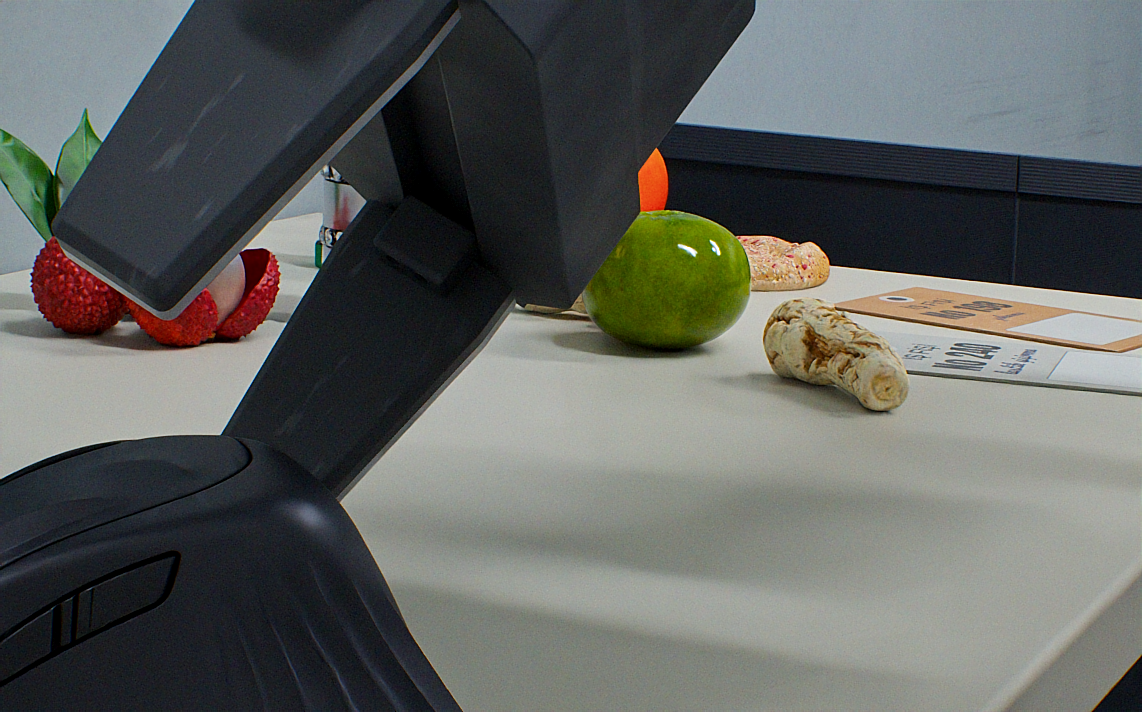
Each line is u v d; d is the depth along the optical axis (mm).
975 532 628
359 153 432
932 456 712
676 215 853
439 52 370
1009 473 694
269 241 1082
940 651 527
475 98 377
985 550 611
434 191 444
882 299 977
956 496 665
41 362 799
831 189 1229
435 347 432
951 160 1195
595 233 421
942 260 1207
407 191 437
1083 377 831
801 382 813
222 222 330
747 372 826
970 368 840
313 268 1012
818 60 1785
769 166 1242
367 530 608
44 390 756
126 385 768
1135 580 598
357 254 439
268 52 339
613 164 409
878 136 1924
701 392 791
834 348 790
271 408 429
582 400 772
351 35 339
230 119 335
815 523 631
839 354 786
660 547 603
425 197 446
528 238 415
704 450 709
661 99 422
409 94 411
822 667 513
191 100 337
